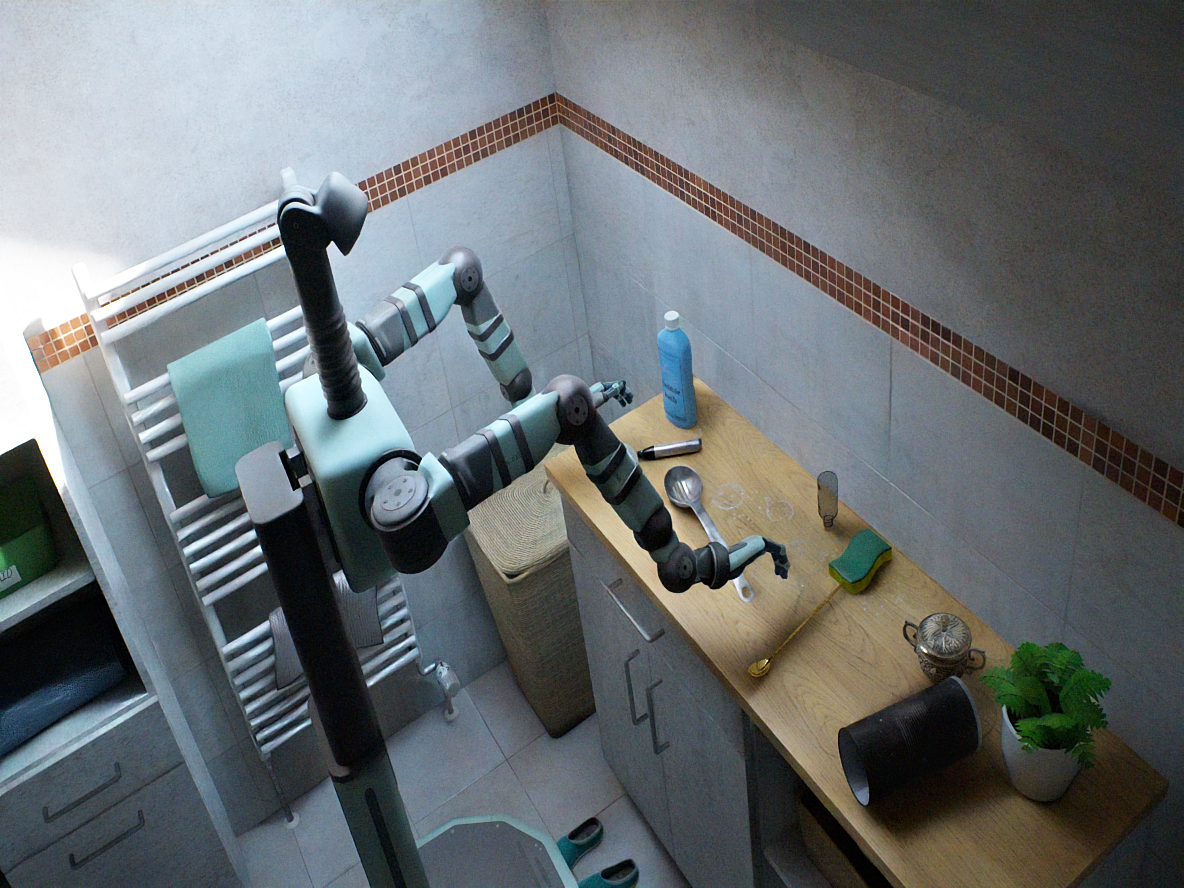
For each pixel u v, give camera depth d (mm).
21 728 2136
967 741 1575
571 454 2334
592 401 1680
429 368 2713
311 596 1700
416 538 1547
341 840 2852
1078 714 1478
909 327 1736
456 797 2894
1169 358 1313
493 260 2702
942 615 1726
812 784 1658
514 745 2989
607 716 2616
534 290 2803
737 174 2048
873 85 1628
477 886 2390
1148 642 1490
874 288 1781
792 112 1831
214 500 2418
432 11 2388
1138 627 1498
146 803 2288
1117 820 1510
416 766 2991
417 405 2733
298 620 1706
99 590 2427
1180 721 1483
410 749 3038
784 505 2106
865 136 1685
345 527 1632
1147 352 1340
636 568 2049
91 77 2054
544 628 2739
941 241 1611
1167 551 1406
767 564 1998
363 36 2323
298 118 2310
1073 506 1536
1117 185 1297
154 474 2335
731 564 1780
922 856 1525
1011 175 1444
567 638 2809
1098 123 800
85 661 2210
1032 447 1572
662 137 2254
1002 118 1271
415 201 2526
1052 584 1630
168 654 2594
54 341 2186
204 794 2423
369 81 2367
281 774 2917
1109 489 1463
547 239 2768
